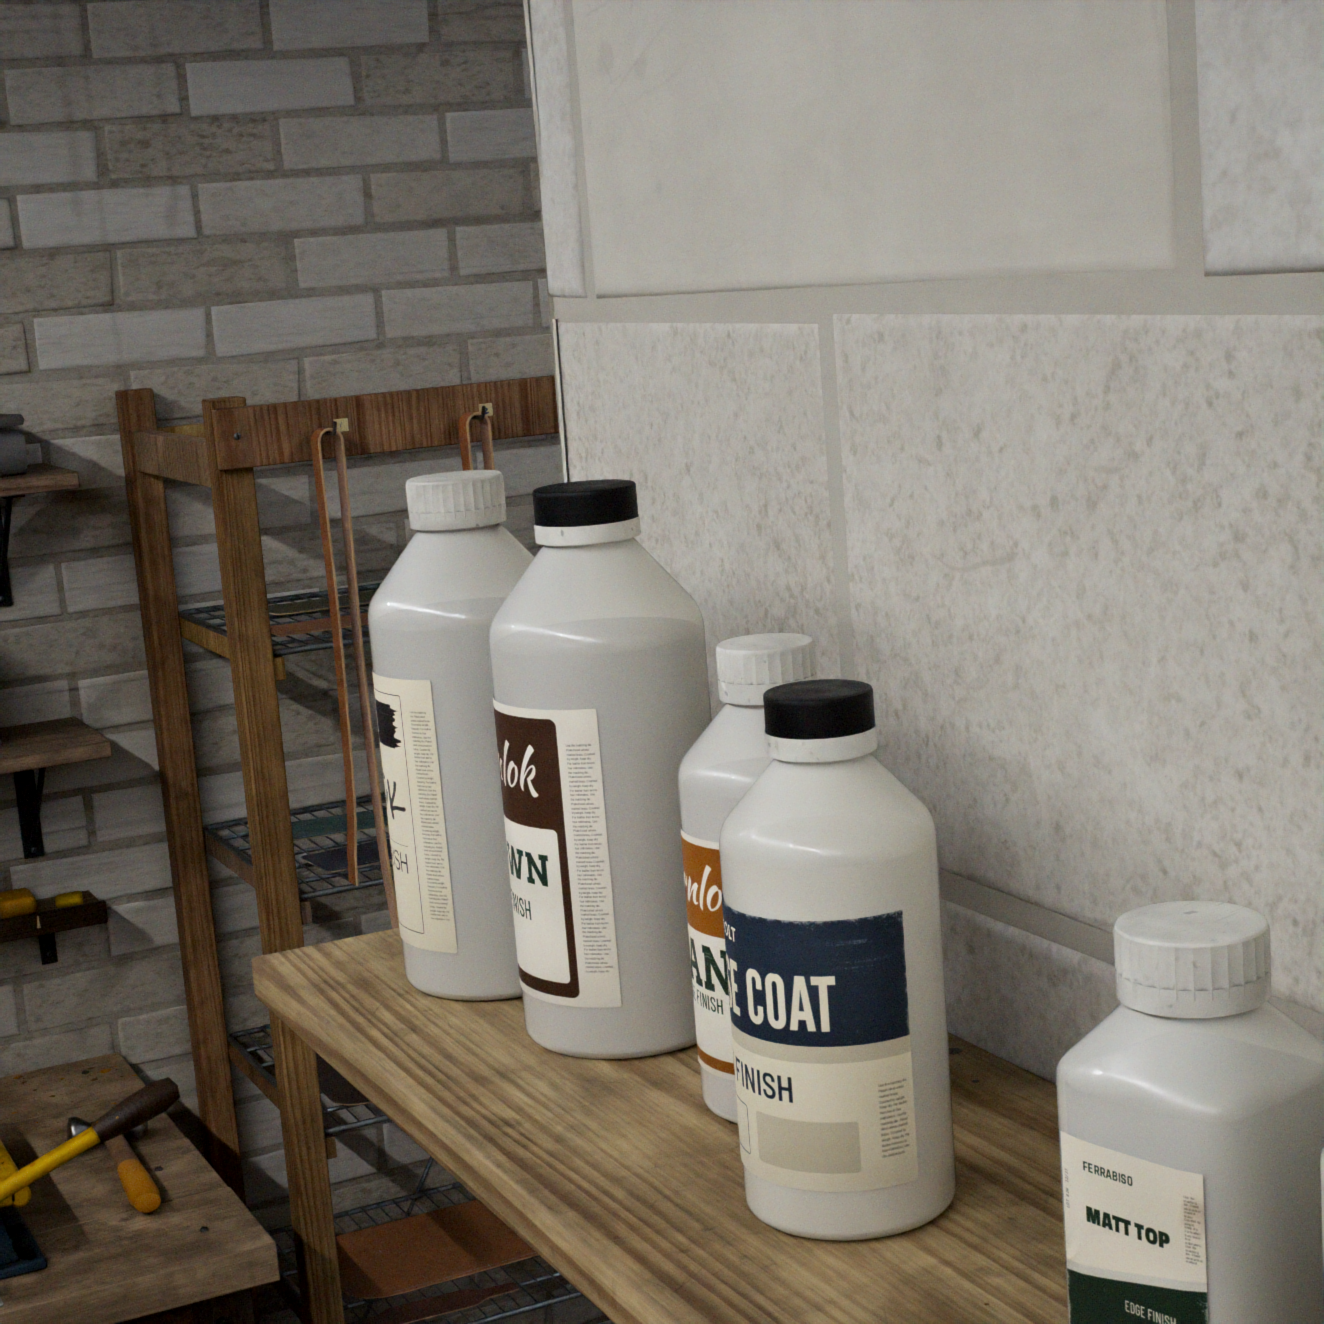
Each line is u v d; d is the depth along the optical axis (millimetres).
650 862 880
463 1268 2926
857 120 871
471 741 954
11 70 2802
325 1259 2676
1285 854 710
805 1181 715
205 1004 3007
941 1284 685
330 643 2596
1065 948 828
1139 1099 575
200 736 3009
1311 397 671
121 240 2884
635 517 889
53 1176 2589
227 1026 3072
